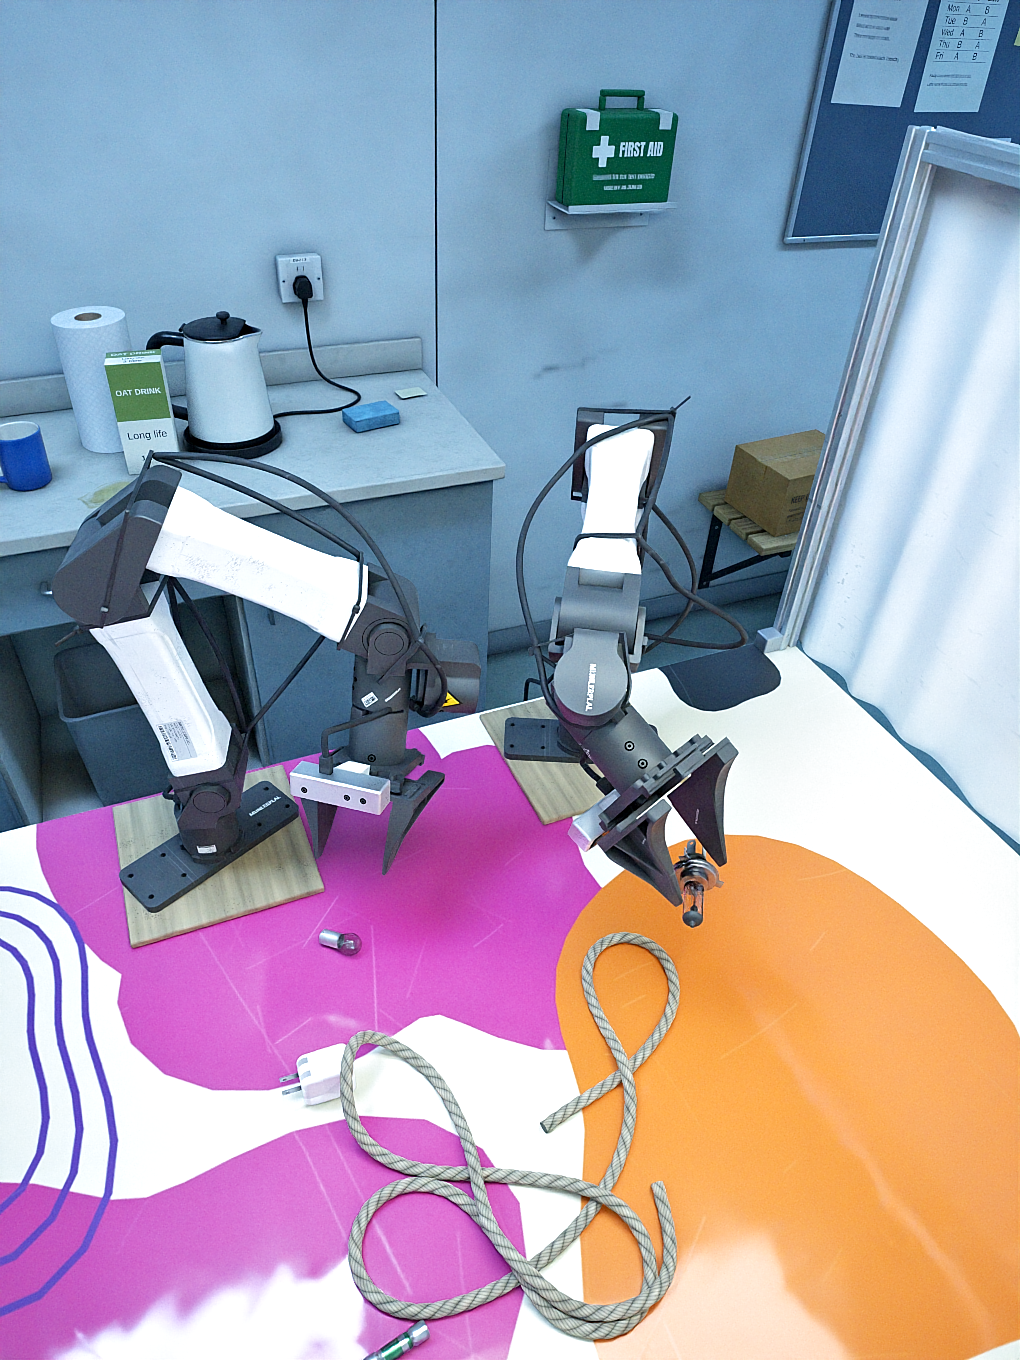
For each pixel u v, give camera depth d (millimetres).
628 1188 760
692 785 782
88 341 1527
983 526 1027
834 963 942
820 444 2472
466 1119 800
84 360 1545
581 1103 805
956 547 1076
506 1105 811
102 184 1603
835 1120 812
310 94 1644
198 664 2291
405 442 1740
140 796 1969
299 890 974
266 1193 743
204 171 1654
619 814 781
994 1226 744
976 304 971
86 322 1535
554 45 1749
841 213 2214
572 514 2479
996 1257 725
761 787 1139
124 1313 669
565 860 1035
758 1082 838
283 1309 678
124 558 725
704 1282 705
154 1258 700
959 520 1066
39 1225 713
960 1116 818
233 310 1824
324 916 961
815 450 2439
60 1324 660
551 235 1983
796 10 1881
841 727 1234
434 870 1015
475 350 2080
